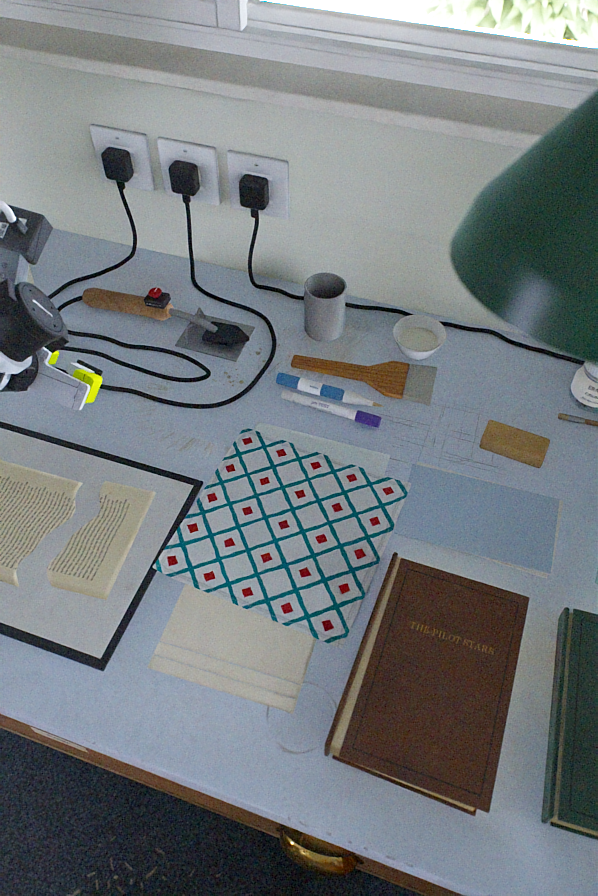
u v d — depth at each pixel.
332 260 1.038
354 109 0.840
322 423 0.921
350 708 0.674
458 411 0.932
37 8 0.957
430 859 0.624
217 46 0.914
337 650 0.739
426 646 0.708
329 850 0.717
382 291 1.049
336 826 0.640
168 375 0.974
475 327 1.027
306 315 0.992
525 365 0.982
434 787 0.630
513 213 0.347
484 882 0.614
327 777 0.665
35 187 1.126
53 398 0.745
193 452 0.894
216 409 0.937
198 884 1.379
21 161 1.096
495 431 0.886
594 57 0.816
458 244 0.382
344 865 0.806
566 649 0.716
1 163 1.112
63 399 0.743
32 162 1.090
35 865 1.400
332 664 0.730
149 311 1.006
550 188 0.334
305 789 0.659
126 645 0.743
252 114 0.911
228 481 0.866
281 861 1.402
